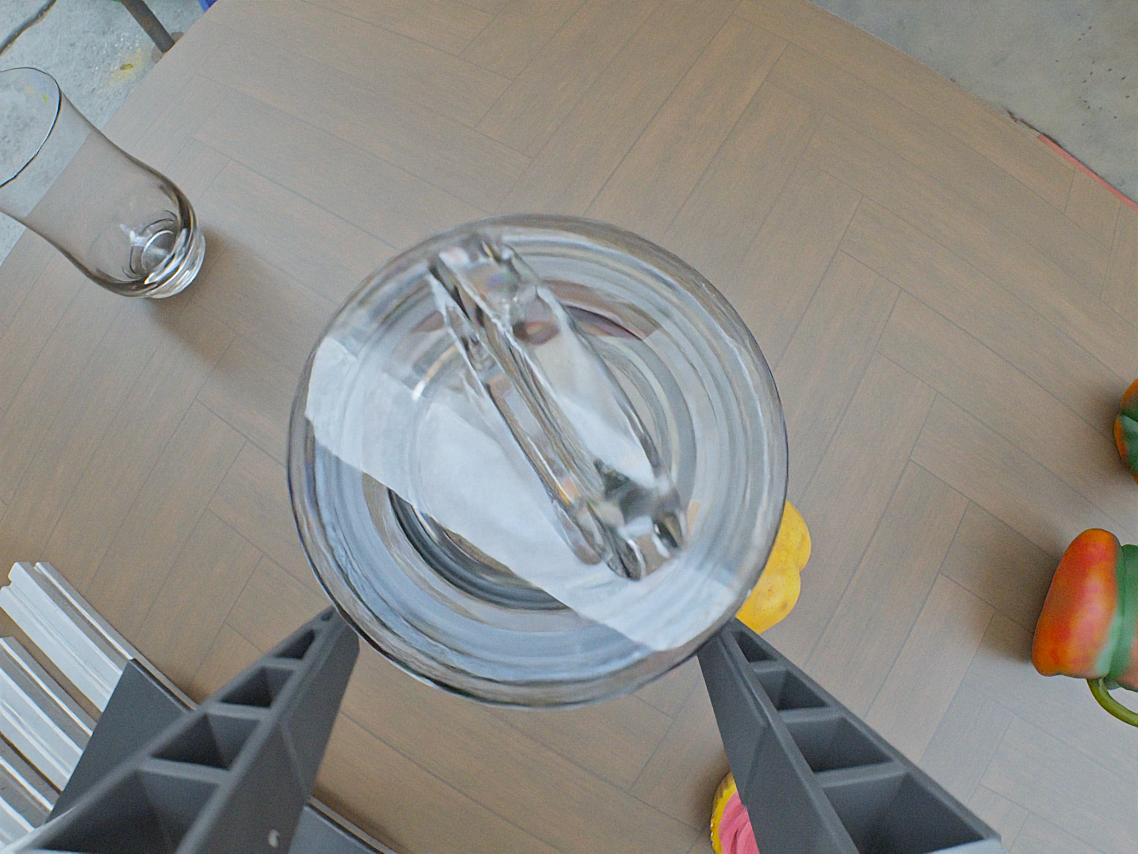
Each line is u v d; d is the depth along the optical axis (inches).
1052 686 11.87
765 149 14.40
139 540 12.68
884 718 11.88
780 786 3.20
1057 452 12.92
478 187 14.21
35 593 11.25
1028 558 12.46
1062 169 14.47
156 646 12.22
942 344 13.43
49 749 10.74
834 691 12.02
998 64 18.12
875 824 3.04
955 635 12.18
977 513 12.68
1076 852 11.07
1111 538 10.51
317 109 14.77
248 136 14.66
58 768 10.52
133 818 2.62
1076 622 10.13
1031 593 12.30
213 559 12.61
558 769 11.79
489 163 14.34
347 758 11.82
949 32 18.29
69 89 51.56
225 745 3.37
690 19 15.25
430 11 15.39
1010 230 14.04
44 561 12.56
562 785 11.72
